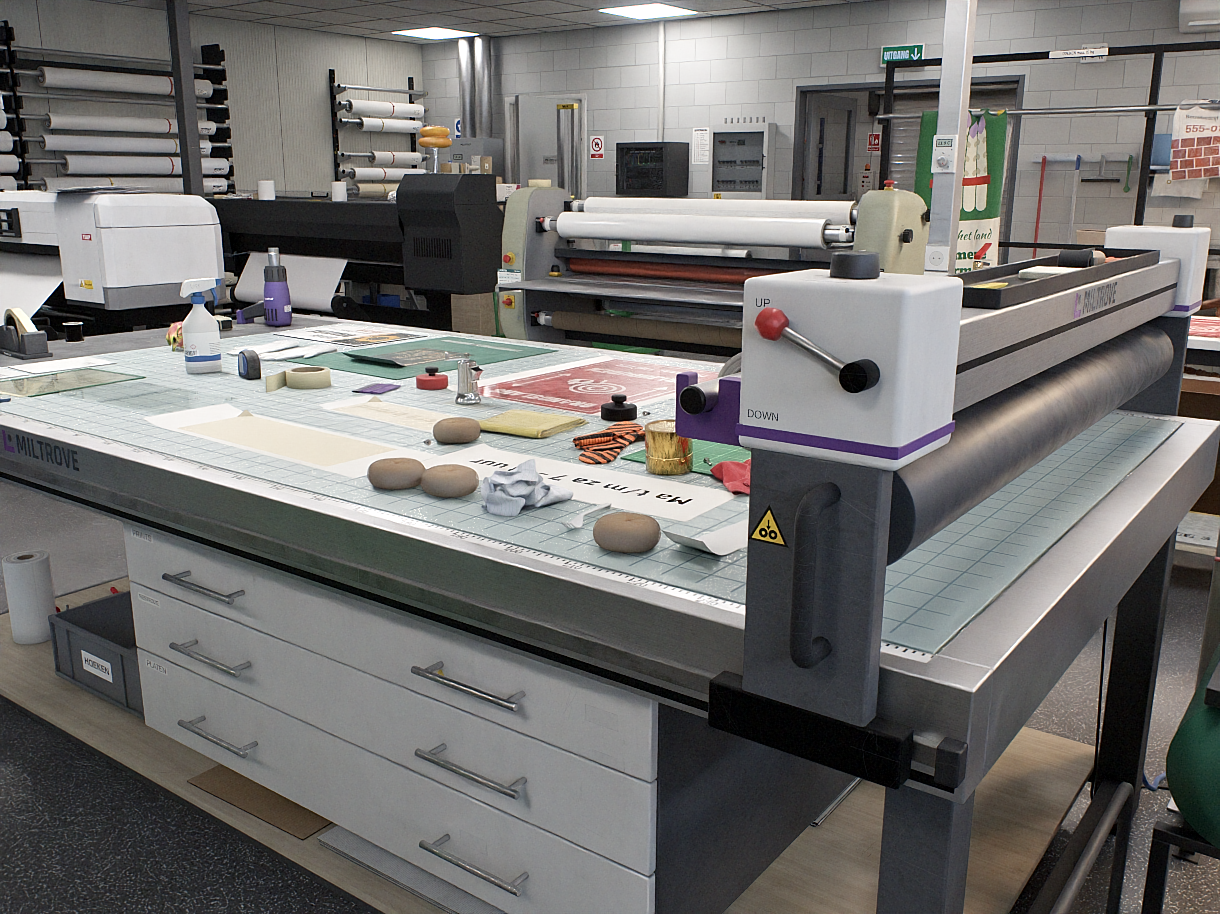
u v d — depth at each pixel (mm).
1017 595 1295
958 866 1258
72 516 4567
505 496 1583
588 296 5465
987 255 6220
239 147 9554
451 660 1606
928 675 1086
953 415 1340
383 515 1593
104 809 2453
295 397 2446
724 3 8387
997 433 1355
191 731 2016
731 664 1220
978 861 2016
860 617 1059
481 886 1670
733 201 4867
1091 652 3286
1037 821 2142
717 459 1904
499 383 2616
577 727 1479
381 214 6490
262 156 9753
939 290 1023
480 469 1845
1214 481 4177
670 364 2897
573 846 1531
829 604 1077
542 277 5381
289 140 9954
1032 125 7748
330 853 2033
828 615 1080
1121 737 2309
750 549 1119
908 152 11684
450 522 1562
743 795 1649
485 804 1630
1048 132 7694
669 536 1439
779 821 1773
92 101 8207
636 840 1456
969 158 6222
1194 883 2208
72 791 2525
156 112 8895
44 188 8054
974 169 6221
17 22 7942
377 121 10440
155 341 3270
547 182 5313
